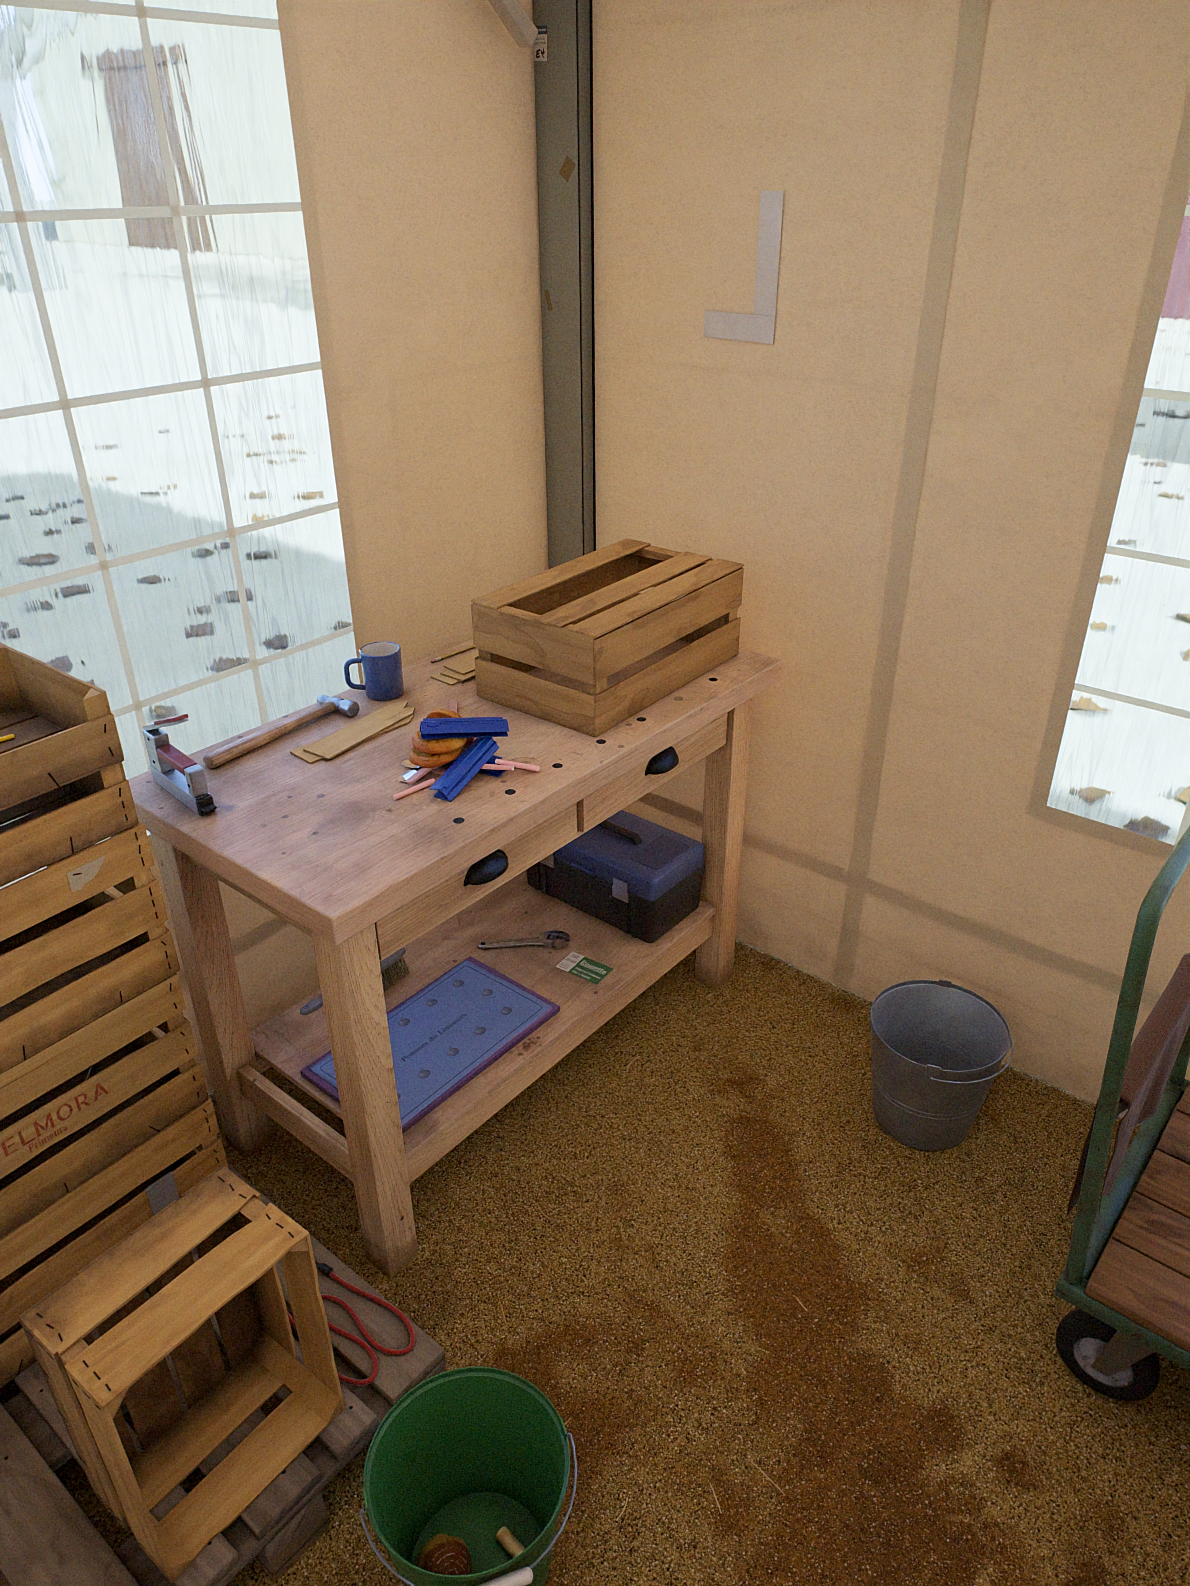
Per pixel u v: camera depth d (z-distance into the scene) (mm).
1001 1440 1771
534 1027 2242
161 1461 1600
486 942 2489
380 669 2134
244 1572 1609
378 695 2163
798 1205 2171
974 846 2340
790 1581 1597
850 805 2509
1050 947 2321
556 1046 2266
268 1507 1550
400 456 2293
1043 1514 1674
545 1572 1541
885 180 1926
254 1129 2270
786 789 2607
